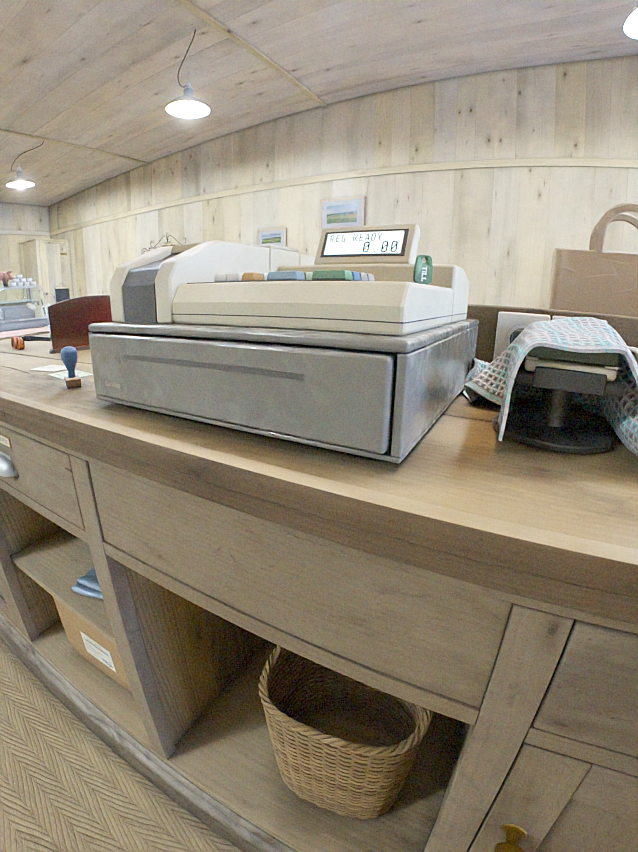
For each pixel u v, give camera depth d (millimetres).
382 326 325
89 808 697
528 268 3338
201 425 431
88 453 482
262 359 348
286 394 345
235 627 922
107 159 4693
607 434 390
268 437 399
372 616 351
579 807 304
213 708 862
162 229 5204
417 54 2802
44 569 894
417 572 311
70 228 6171
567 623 262
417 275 459
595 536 233
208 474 353
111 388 467
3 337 4241
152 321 452
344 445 332
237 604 440
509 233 3331
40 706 919
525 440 383
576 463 343
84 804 703
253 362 353
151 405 438
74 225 6099
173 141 4411
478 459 352
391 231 531
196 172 4705
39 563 913
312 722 833
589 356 316
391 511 274
